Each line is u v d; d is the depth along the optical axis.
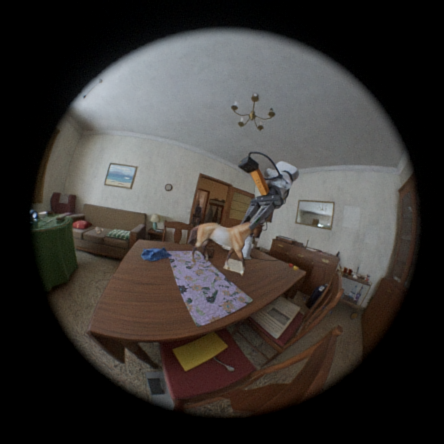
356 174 0.866
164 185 2.048
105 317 0.089
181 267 0.570
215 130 1.490
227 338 0.355
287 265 0.912
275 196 0.261
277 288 0.512
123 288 0.240
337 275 0.333
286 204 2.413
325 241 1.482
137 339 0.098
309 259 1.414
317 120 0.620
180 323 0.218
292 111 0.694
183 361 0.167
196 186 2.446
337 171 1.244
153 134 1.500
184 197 2.350
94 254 0.865
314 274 1.263
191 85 0.524
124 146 1.275
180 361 0.162
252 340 0.579
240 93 0.650
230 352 0.264
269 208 0.256
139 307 0.207
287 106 0.650
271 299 0.411
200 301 0.345
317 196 1.708
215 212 4.672
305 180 1.960
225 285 0.496
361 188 0.816
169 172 2.045
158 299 0.284
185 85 0.508
